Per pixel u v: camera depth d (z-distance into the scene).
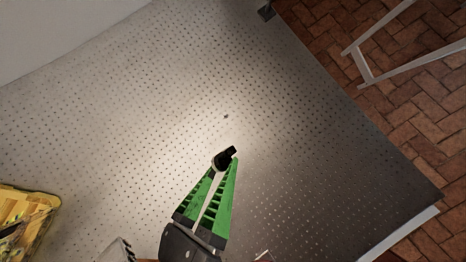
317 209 0.546
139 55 0.620
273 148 0.571
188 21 0.632
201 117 0.588
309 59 0.606
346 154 0.568
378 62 1.378
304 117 0.581
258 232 0.545
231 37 0.622
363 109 1.335
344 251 0.531
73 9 0.535
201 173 0.575
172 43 0.623
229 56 0.613
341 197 0.549
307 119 0.580
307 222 0.541
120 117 0.593
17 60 0.570
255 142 0.574
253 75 0.603
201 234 0.184
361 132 0.572
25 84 0.612
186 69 0.610
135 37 0.628
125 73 0.612
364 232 0.536
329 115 0.581
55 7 0.512
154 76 0.612
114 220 0.553
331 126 0.576
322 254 0.530
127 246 0.178
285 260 0.530
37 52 0.577
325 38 1.412
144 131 0.586
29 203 0.541
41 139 0.589
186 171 0.567
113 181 0.568
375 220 0.540
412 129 1.311
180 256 0.181
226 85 0.600
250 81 0.600
